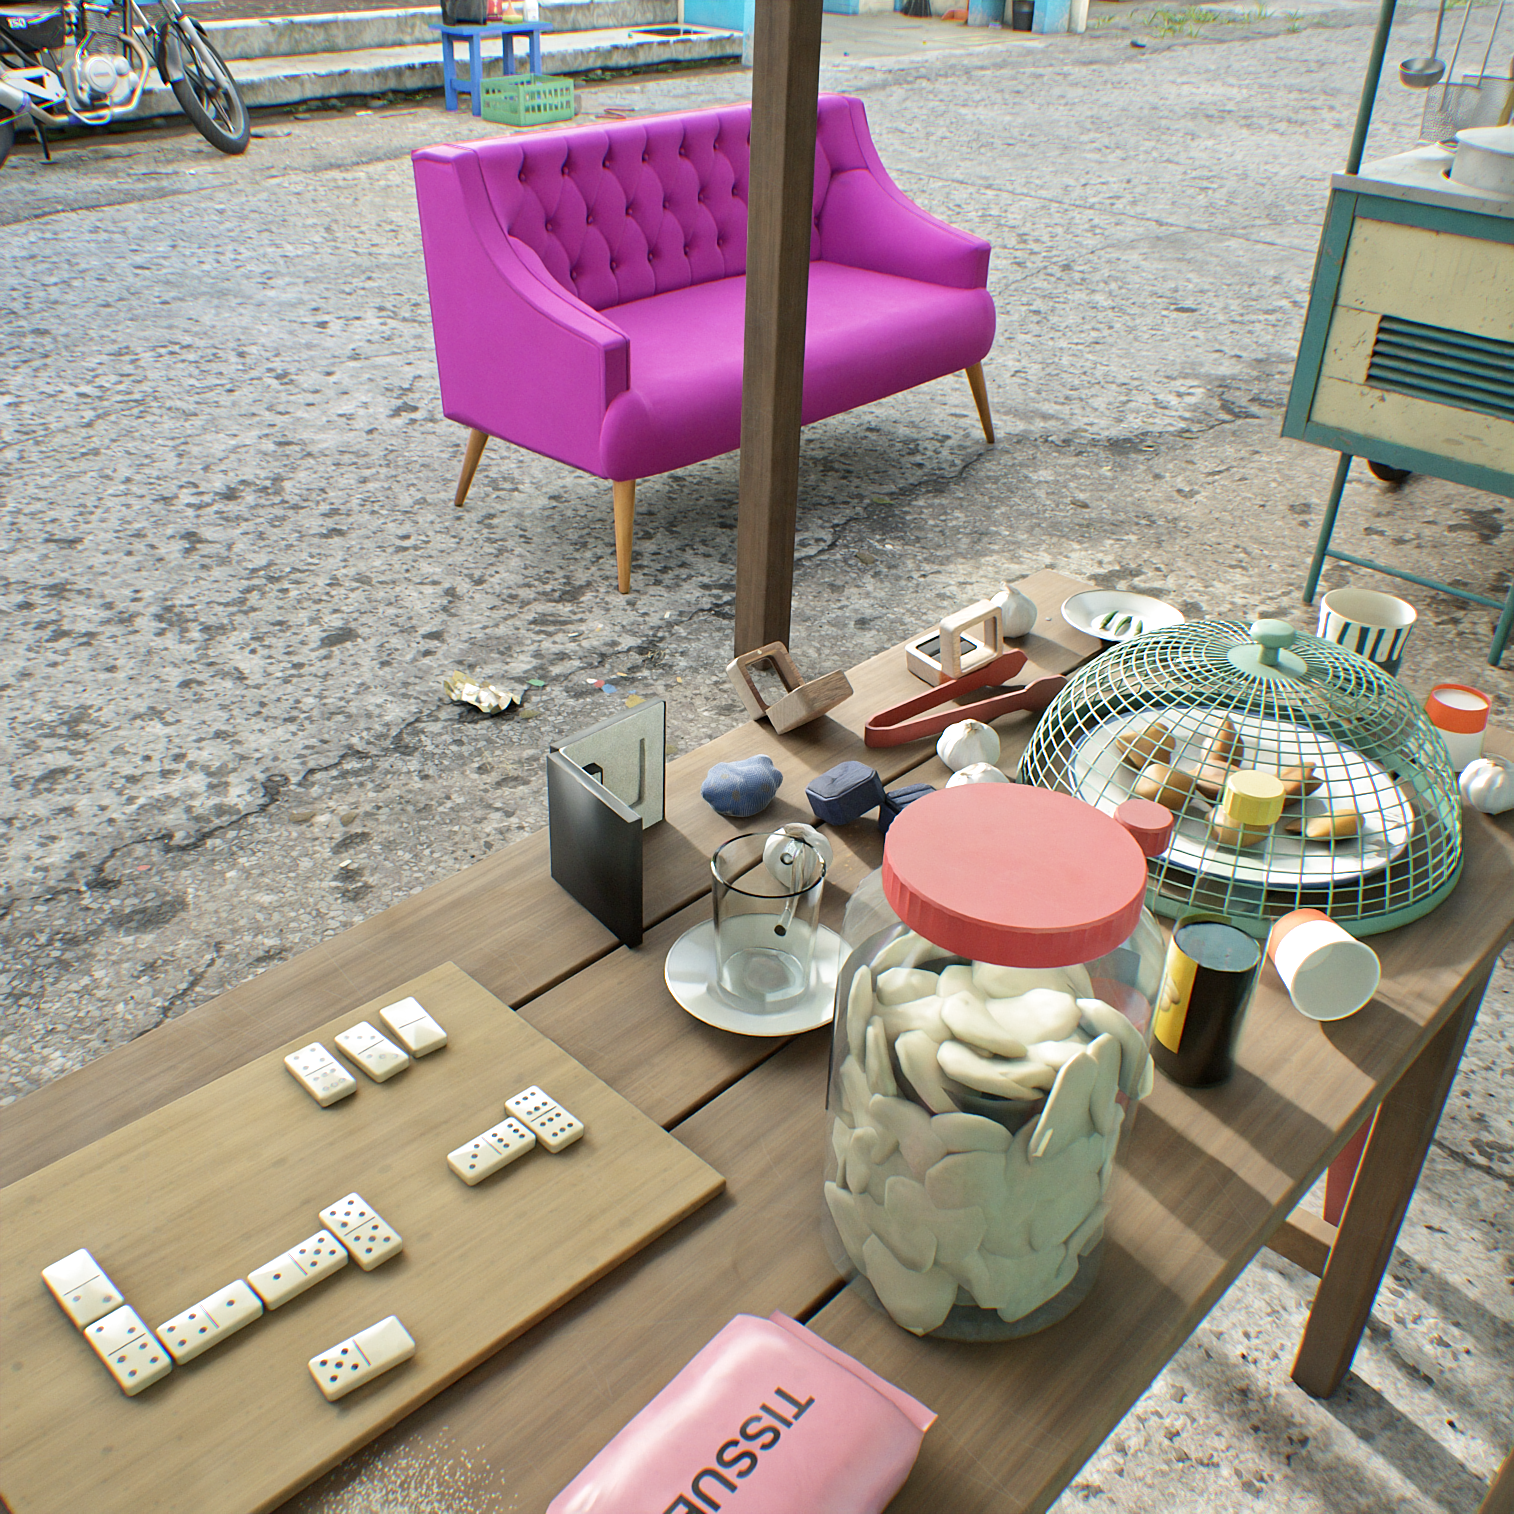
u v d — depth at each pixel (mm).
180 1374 768
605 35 10014
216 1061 973
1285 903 1156
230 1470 724
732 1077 978
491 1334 794
